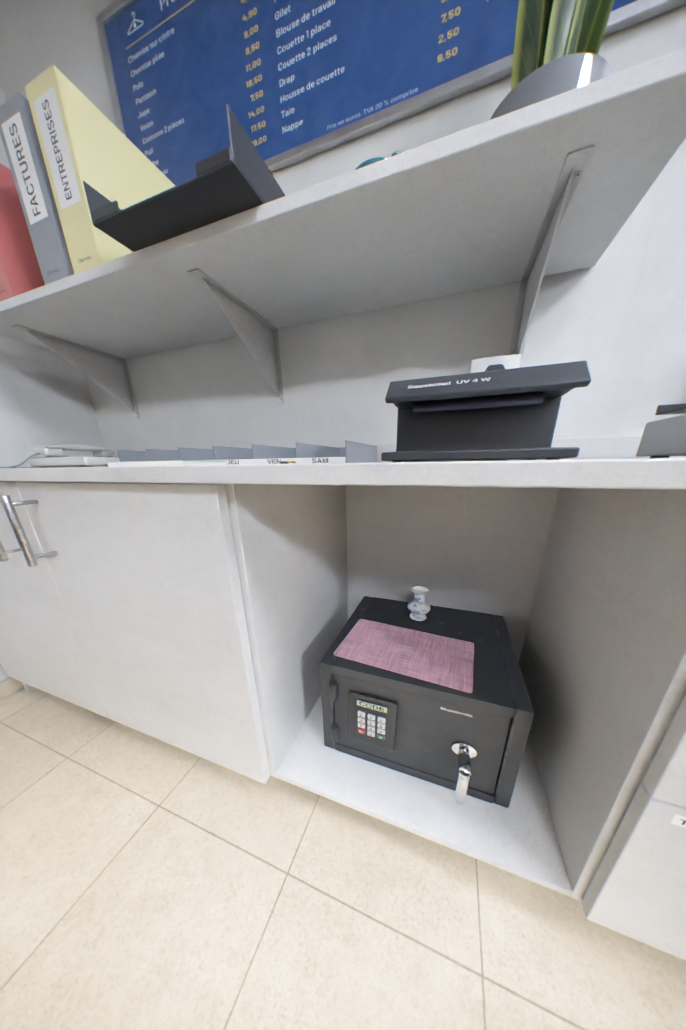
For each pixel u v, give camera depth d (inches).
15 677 33.62
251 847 21.11
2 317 26.03
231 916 17.89
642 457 22.23
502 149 12.61
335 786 21.76
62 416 37.90
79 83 27.90
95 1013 14.77
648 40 16.78
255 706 19.99
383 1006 14.86
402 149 21.75
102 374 34.52
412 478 10.25
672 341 20.25
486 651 22.83
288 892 18.87
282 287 22.17
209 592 17.33
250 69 22.99
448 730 19.83
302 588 23.95
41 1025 14.47
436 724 20.02
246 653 18.42
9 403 33.33
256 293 22.90
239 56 22.97
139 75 25.71
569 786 17.83
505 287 22.28
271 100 23.17
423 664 21.39
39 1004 15.04
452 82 19.48
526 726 17.60
